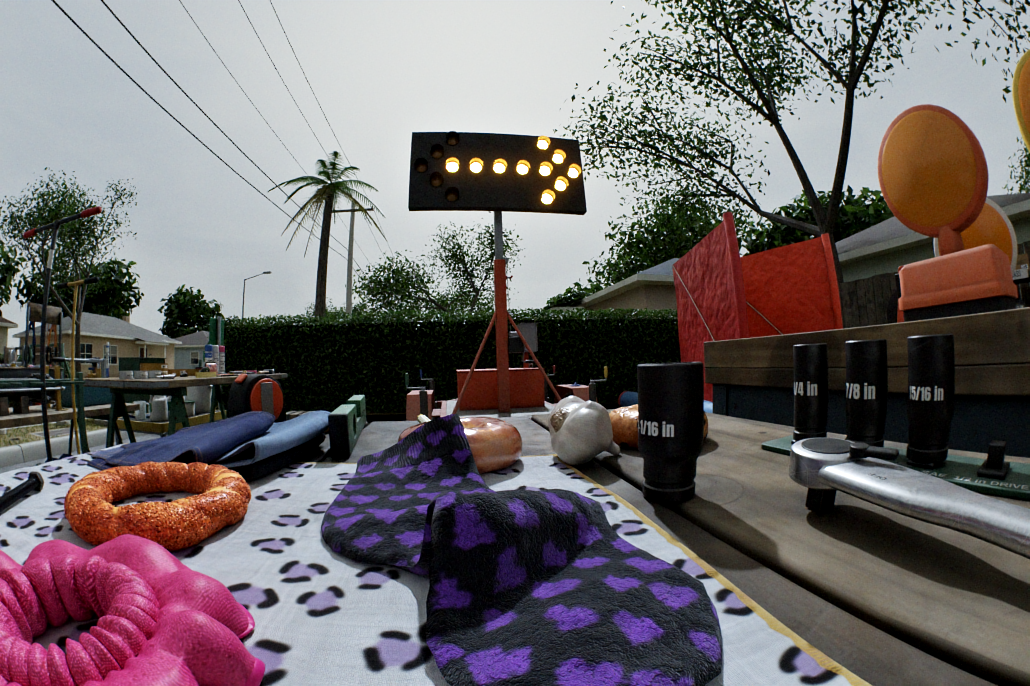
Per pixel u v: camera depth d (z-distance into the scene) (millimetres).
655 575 105
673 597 92
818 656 55
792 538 124
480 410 3213
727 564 120
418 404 2925
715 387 632
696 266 975
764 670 59
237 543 137
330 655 79
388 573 131
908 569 69
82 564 56
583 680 61
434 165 2944
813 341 401
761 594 94
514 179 3032
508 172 3028
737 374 560
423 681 73
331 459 317
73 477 155
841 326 760
